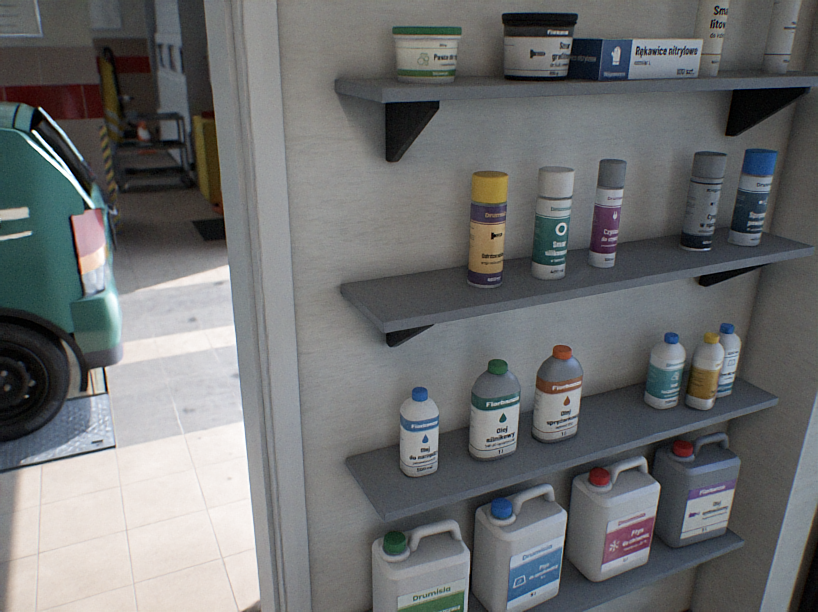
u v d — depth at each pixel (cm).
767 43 139.2
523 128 132.6
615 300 159.1
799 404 173.5
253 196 114.8
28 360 315.9
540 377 142.4
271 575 150.1
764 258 145.4
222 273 545.5
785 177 167.5
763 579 192.1
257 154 111.6
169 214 718.2
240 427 334.3
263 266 118.7
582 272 134.1
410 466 134.0
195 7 771.6
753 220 149.0
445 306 117.0
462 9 119.1
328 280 126.0
